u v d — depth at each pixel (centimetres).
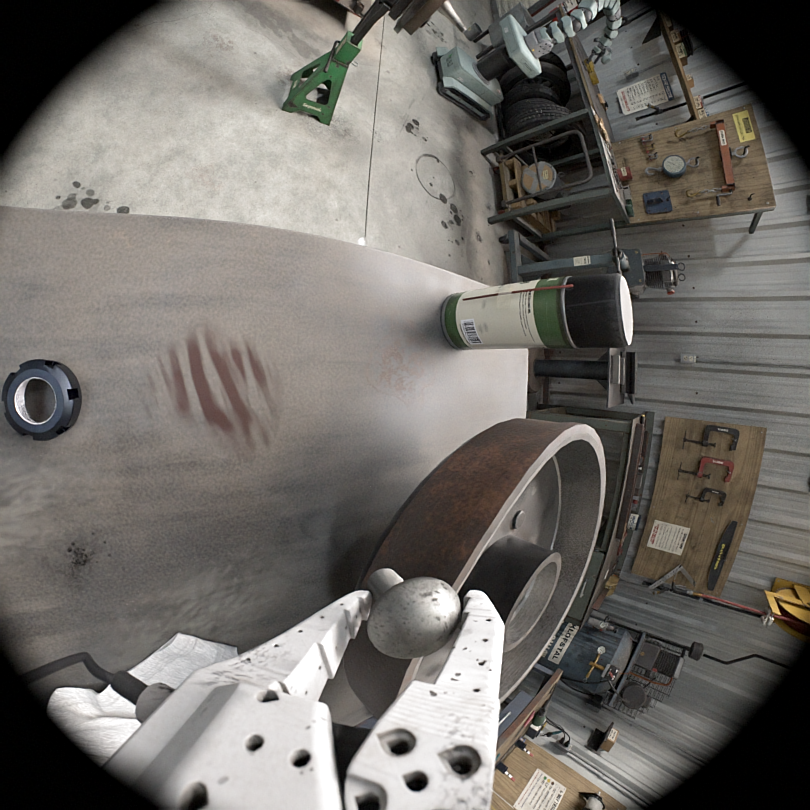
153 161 62.4
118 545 14.9
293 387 23.9
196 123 67.5
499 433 21.2
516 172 160.9
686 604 130.7
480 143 168.9
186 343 18.2
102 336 14.0
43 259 10.2
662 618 142.6
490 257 178.1
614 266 137.5
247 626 21.6
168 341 17.3
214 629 19.5
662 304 153.3
